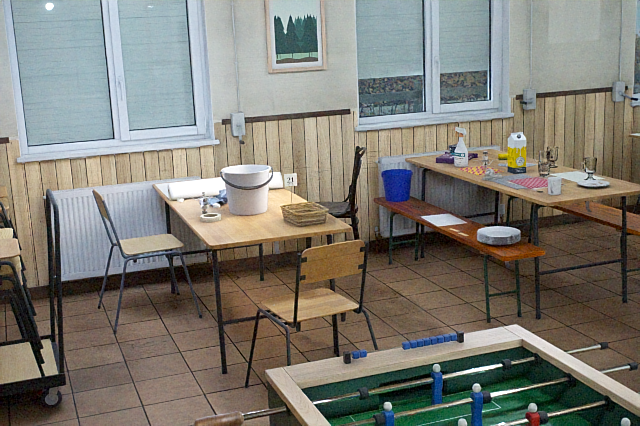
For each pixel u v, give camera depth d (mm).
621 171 7418
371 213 6678
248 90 6152
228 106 6126
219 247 4259
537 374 2387
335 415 2278
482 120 6853
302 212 4771
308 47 6227
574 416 2223
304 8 6160
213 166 6174
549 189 5034
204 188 5364
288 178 4884
